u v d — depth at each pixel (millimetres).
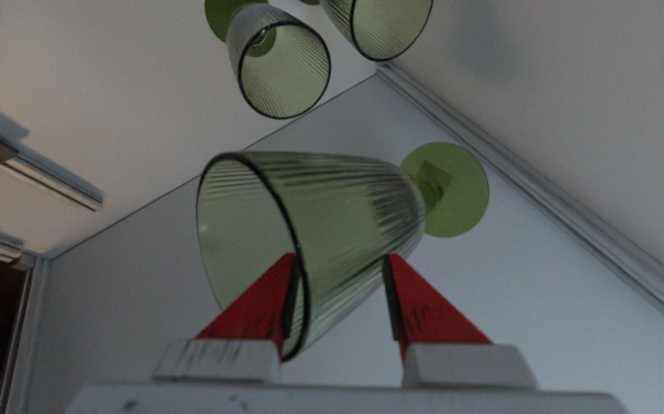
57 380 341
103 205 428
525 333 242
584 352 226
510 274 268
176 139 406
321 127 443
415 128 390
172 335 331
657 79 168
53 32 278
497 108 296
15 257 403
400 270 101
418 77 402
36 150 341
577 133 231
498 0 232
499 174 318
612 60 183
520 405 50
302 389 53
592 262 255
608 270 249
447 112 368
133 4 289
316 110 467
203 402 52
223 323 82
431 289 93
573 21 191
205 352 72
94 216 434
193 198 440
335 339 281
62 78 305
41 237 421
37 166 346
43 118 323
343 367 266
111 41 302
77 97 323
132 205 449
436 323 81
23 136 326
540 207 286
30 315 387
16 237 405
